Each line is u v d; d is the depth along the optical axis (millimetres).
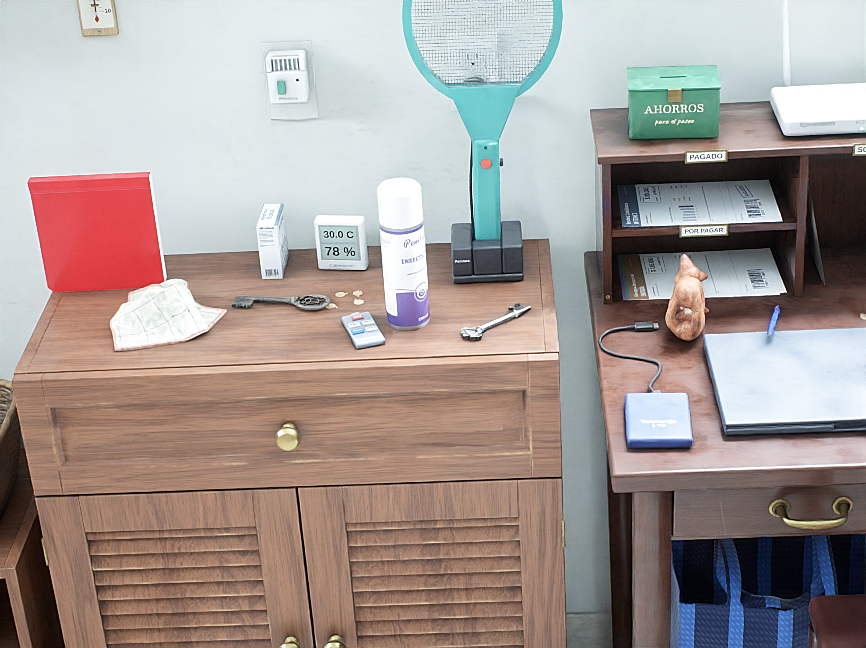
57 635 2622
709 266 2439
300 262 2486
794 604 2450
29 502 2565
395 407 2239
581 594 2837
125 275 2431
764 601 2441
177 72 2416
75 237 2404
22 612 2456
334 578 2367
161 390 2229
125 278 2434
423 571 2362
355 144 2462
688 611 2463
